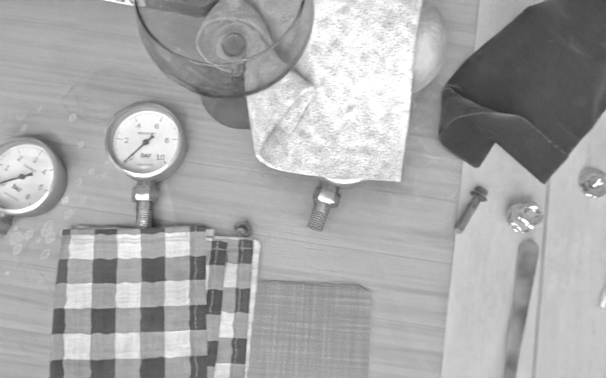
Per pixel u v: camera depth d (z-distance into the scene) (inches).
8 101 21.14
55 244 20.19
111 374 19.01
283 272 20.00
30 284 19.94
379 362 19.45
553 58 20.55
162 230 19.74
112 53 21.47
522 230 19.55
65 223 20.32
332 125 19.31
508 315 19.68
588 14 21.12
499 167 20.61
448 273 19.99
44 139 20.88
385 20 18.36
